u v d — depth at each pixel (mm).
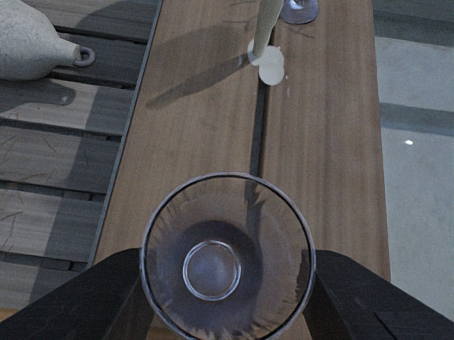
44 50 431
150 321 110
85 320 76
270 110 313
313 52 343
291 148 299
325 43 349
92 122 481
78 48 446
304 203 280
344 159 299
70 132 499
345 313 78
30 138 464
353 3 375
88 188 444
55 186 443
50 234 418
